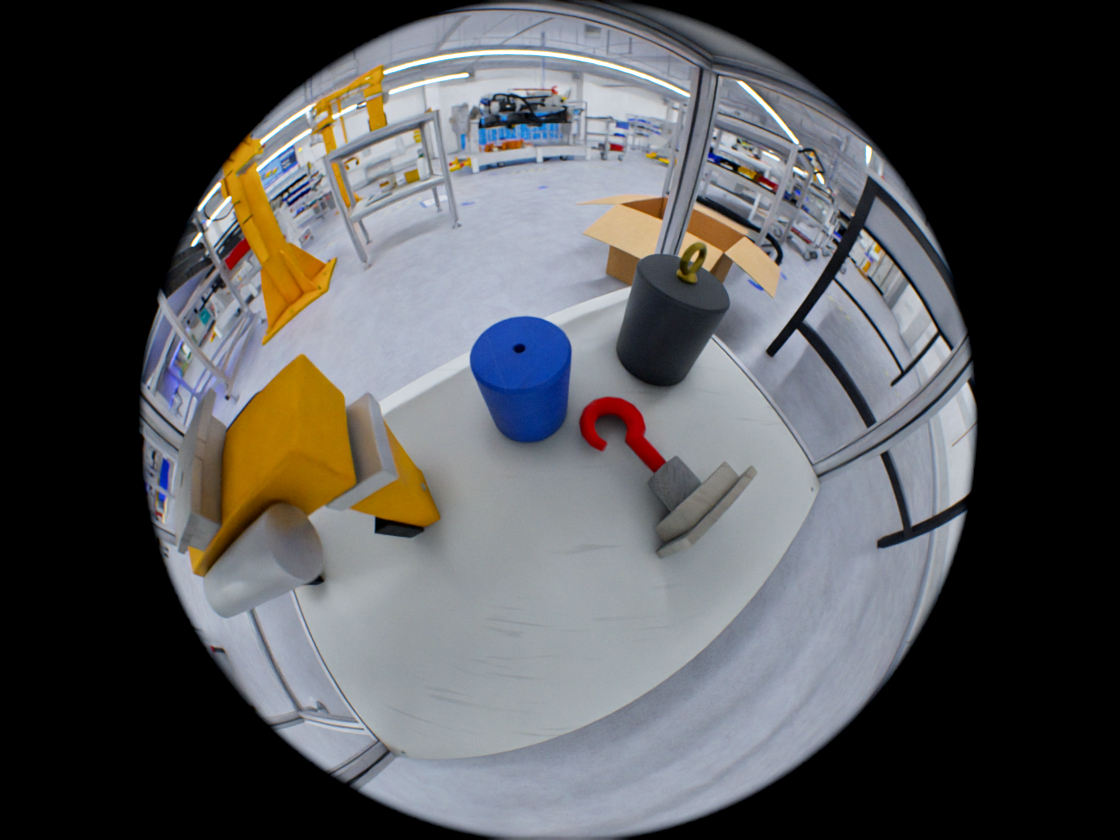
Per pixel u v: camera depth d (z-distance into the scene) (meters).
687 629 0.236
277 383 0.104
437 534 0.294
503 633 0.240
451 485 0.325
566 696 0.197
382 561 0.269
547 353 0.260
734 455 0.347
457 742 0.136
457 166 2.048
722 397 0.395
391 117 2.892
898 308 2.299
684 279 0.275
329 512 0.291
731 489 0.218
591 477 0.334
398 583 0.258
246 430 0.087
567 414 0.376
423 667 0.203
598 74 3.389
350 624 0.213
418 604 0.248
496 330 0.276
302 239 1.526
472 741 0.142
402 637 0.221
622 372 0.412
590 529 0.304
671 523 0.248
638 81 3.739
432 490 0.321
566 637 0.240
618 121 2.196
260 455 0.081
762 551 0.275
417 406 0.379
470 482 0.328
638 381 0.405
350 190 0.856
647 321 0.310
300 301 0.979
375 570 0.261
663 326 0.296
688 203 0.328
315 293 0.989
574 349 0.432
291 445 0.086
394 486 0.178
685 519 0.218
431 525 0.299
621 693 0.196
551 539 0.298
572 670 0.217
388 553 0.275
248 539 0.061
